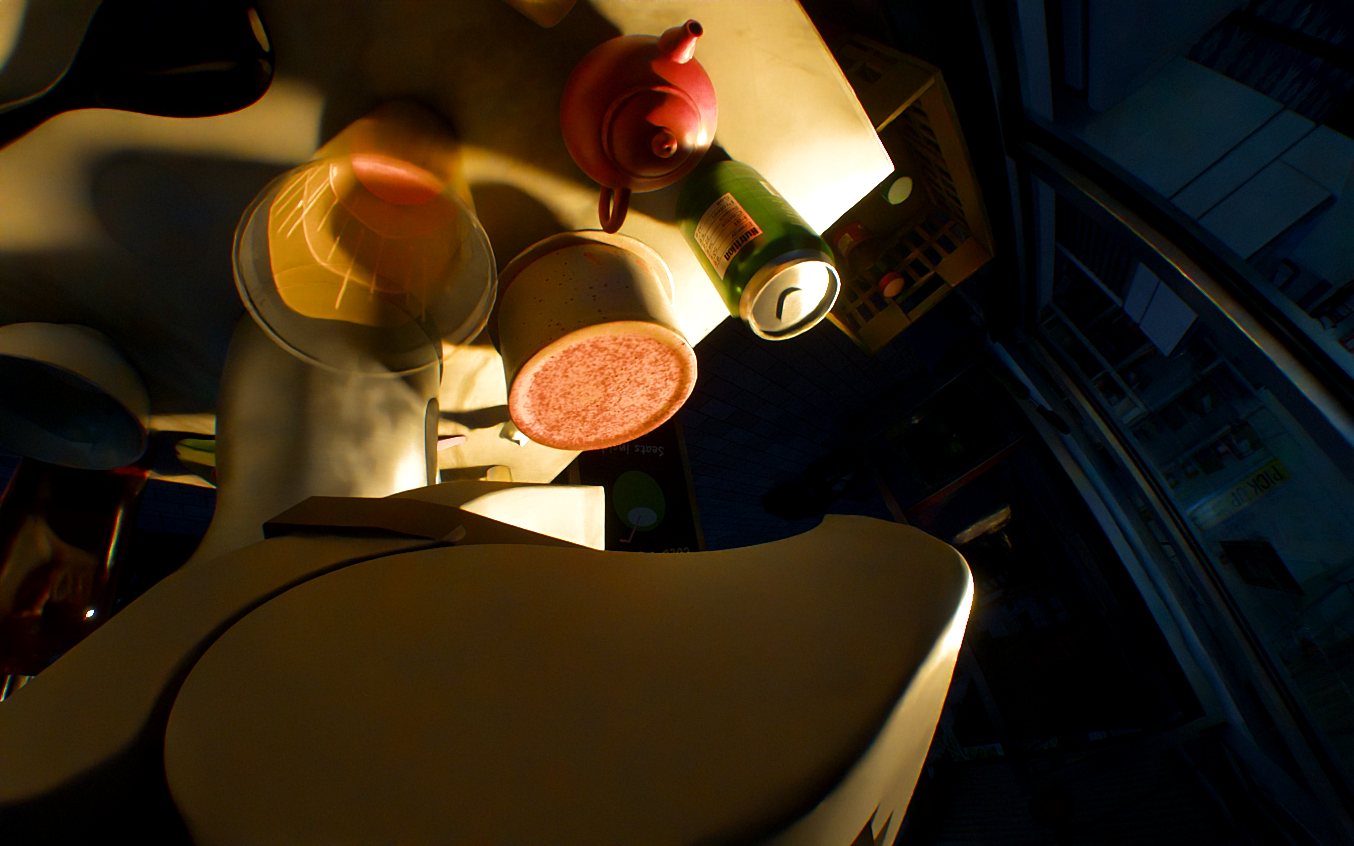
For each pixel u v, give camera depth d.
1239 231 0.421
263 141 0.157
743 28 0.191
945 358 1.288
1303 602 1.437
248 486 0.157
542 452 0.474
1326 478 1.446
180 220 0.163
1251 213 0.407
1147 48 0.391
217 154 0.150
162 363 0.219
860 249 0.759
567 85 0.171
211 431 0.282
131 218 0.149
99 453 0.199
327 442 0.182
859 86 0.442
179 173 0.147
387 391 0.217
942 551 0.056
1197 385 1.894
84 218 0.135
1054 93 0.641
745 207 0.222
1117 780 1.698
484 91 0.184
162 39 0.103
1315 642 1.352
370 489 0.192
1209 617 1.797
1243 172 0.413
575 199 0.255
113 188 0.134
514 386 0.232
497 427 0.415
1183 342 0.644
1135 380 2.181
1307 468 1.528
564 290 0.230
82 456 0.191
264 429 0.169
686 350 0.252
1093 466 1.676
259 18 0.112
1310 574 1.437
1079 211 0.750
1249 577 0.597
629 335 0.230
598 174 0.199
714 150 0.252
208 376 0.244
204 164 0.150
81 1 0.081
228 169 0.158
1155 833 1.216
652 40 0.158
